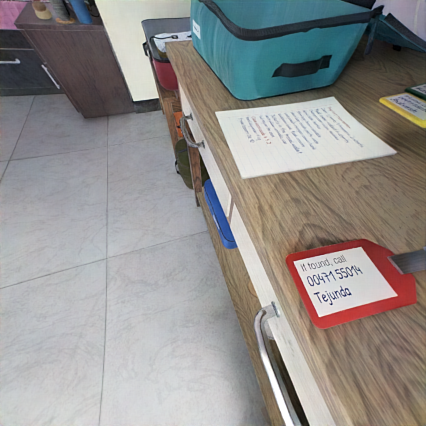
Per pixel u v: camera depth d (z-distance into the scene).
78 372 0.662
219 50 0.302
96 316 0.750
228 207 0.327
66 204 1.050
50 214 1.012
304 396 0.202
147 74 1.380
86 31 1.153
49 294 0.795
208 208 0.886
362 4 0.288
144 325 0.734
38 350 0.696
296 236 0.173
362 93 0.326
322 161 0.227
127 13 1.127
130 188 1.120
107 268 0.855
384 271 0.150
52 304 0.774
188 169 0.927
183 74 0.363
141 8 1.127
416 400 0.116
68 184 1.131
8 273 0.843
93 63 1.267
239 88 0.291
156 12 1.155
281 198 0.197
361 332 0.133
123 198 1.078
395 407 0.114
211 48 0.336
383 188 0.207
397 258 0.156
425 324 0.137
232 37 0.257
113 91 1.421
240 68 0.268
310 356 0.130
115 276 0.836
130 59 1.286
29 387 0.647
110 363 0.673
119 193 1.098
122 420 0.603
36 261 0.871
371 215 0.187
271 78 0.283
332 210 0.190
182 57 0.410
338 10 0.315
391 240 0.172
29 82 1.607
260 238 0.172
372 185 0.209
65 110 1.576
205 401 0.623
